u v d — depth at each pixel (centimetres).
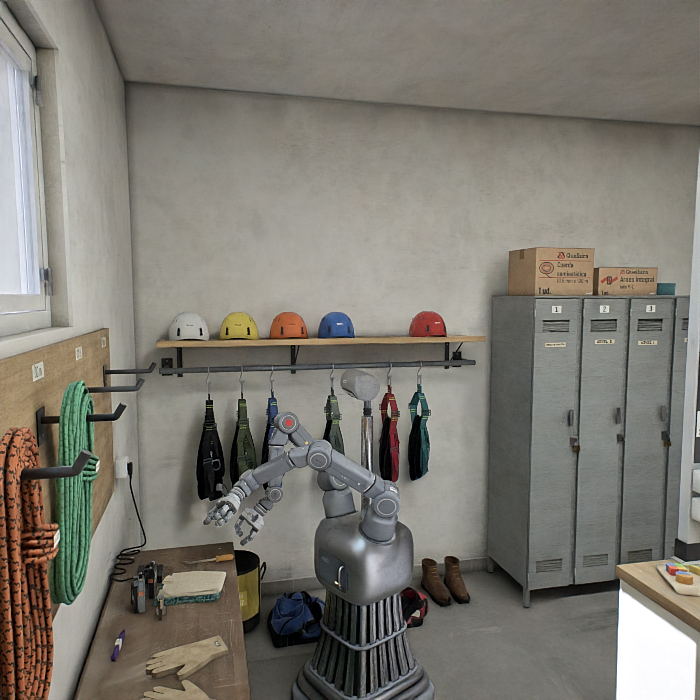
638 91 341.9
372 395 244.5
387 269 369.5
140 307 337.2
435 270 377.1
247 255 348.5
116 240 276.4
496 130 378.1
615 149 399.2
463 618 344.1
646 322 379.9
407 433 382.7
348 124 355.6
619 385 354.2
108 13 248.5
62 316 180.9
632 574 204.6
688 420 211.1
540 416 343.7
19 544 91.3
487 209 381.6
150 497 348.1
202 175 338.6
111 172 267.3
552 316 339.6
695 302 207.0
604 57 293.3
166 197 335.1
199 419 350.6
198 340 332.3
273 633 318.5
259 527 252.4
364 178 360.8
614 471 358.9
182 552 258.5
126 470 258.2
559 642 321.4
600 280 362.6
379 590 242.3
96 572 211.5
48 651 104.6
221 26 258.9
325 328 337.8
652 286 368.7
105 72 259.9
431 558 394.9
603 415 353.5
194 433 350.7
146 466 346.0
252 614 329.4
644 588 198.4
